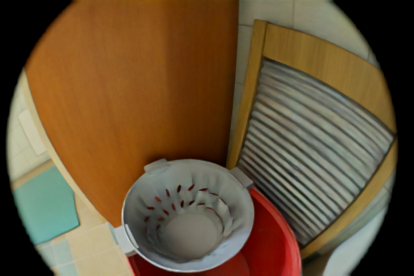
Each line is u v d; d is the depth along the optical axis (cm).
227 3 27.5
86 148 29.3
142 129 35.2
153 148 39.7
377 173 15.6
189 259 30.9
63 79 19.8
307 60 21.9
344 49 15.5
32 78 15.4
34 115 18.8
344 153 22.0
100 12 17.0
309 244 30.1
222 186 35.3
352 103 18.5
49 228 44.5
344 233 26.7
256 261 37.9
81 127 26.6
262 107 34.9
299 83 26.0
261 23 25.4
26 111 51.9
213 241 36.0
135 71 27.4
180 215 41.1
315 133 26.0
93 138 29.3
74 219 50.6
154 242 30.2
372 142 16.9
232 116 49.3
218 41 32.8
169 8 23.1
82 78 22.1
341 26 14.8
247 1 26.8
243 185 31.7
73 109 23.8
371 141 17.0
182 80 34.1
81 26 16.6
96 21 17.7
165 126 38.3
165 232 37.5
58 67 18.1
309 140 27.6
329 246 31.3
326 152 25.1
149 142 38.1
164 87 32.7
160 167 35.2
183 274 41.4
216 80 38.9
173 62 30.6
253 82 32.8
